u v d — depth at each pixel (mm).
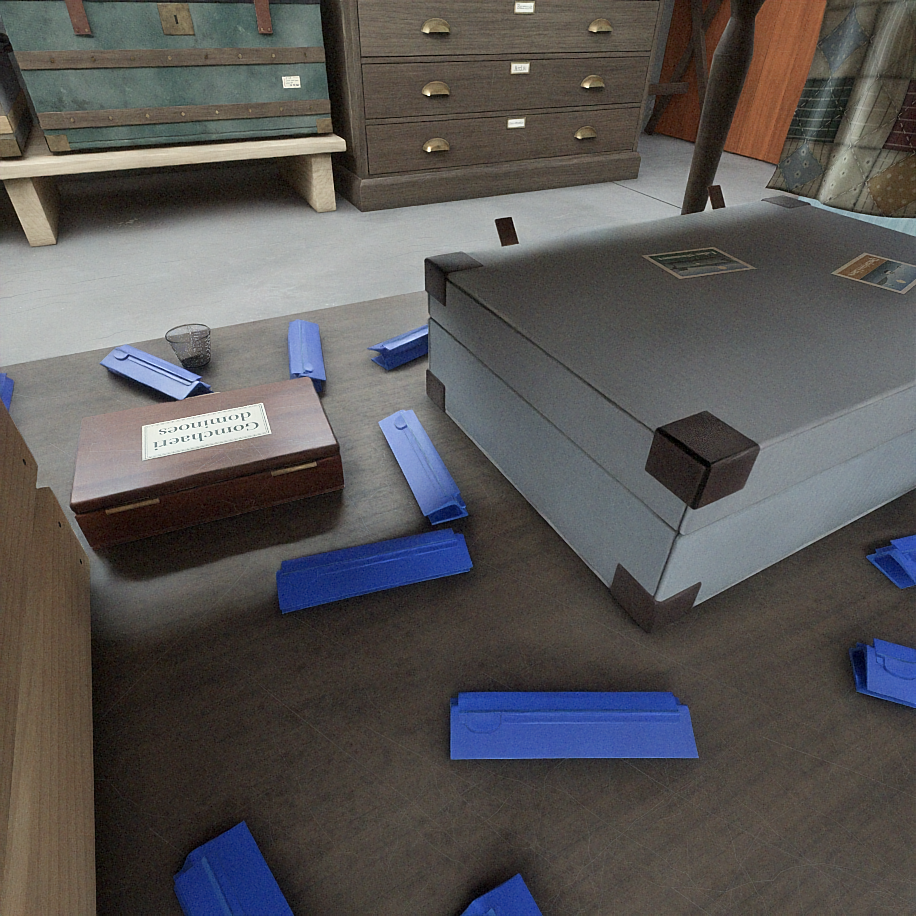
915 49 737
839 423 365
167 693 365
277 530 476
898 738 352
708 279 518
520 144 1934
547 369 421
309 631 402
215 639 396
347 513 493
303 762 334
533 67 1811
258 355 700
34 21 1315
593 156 2081
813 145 881
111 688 367
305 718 354
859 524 494
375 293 1335
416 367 684
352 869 294
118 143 1505
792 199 722
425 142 1792
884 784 331
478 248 1579
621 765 336
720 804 321
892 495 506
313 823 310
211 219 1731
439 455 556
